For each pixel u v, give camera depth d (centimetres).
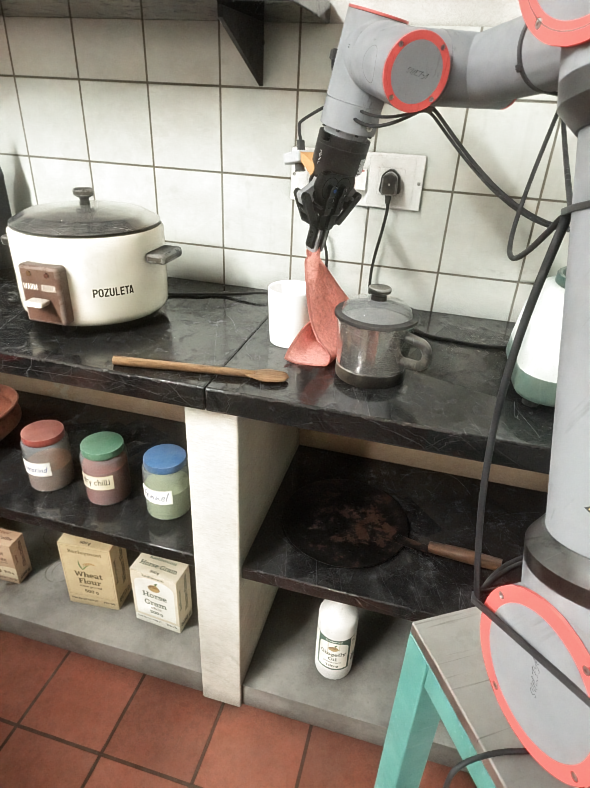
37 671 123.4
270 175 104.2
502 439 68.0
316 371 82.4
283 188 104.7
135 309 90.4
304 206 77.0
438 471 126.5
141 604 125.7
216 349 87.8
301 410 73.7
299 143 81.9
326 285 86.6
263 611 125.0
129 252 85.7
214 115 101.8
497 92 58.5
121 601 131.1
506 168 93.1
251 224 109.8
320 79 94.3
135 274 88.0
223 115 101.4
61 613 129.2
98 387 81.6
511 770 43.6
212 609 104.4
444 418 71.8
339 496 115.9
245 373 78.8
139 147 108.5
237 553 95.1
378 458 129.3
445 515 112.7
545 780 43.1
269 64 95.3
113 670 124.5
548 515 34.5
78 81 105.6
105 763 107.3
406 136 94.9
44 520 107.1
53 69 105.8
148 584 121.1
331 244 107.3
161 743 111.1
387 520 109.9
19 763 106.6
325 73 93.6
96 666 125.1
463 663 51.8
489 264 101.1
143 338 90.3
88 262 83.1
